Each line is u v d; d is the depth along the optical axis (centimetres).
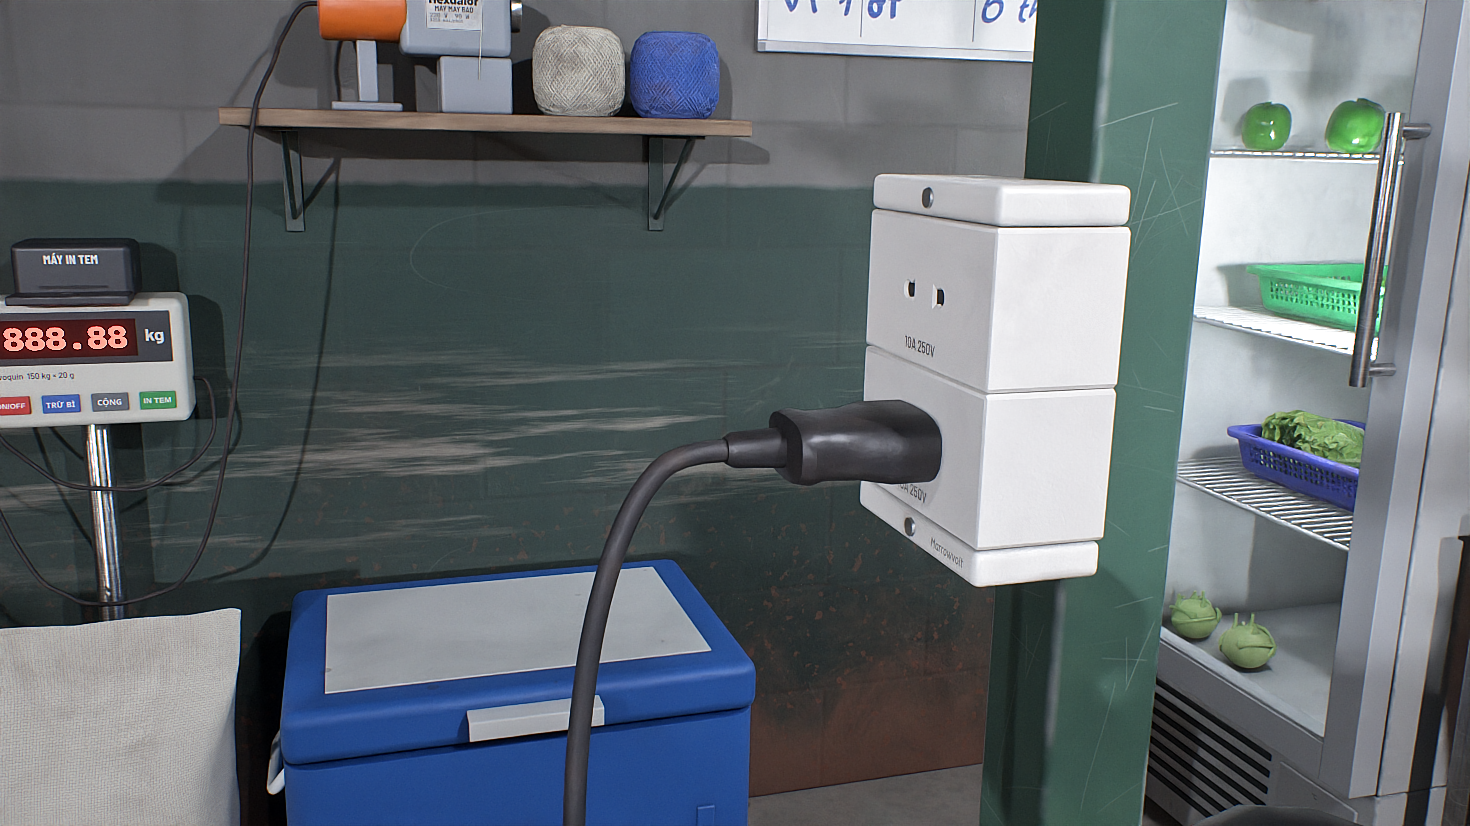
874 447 31.5
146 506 181.4
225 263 177.4
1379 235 152.4
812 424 31.3
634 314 197.2
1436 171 150.9
